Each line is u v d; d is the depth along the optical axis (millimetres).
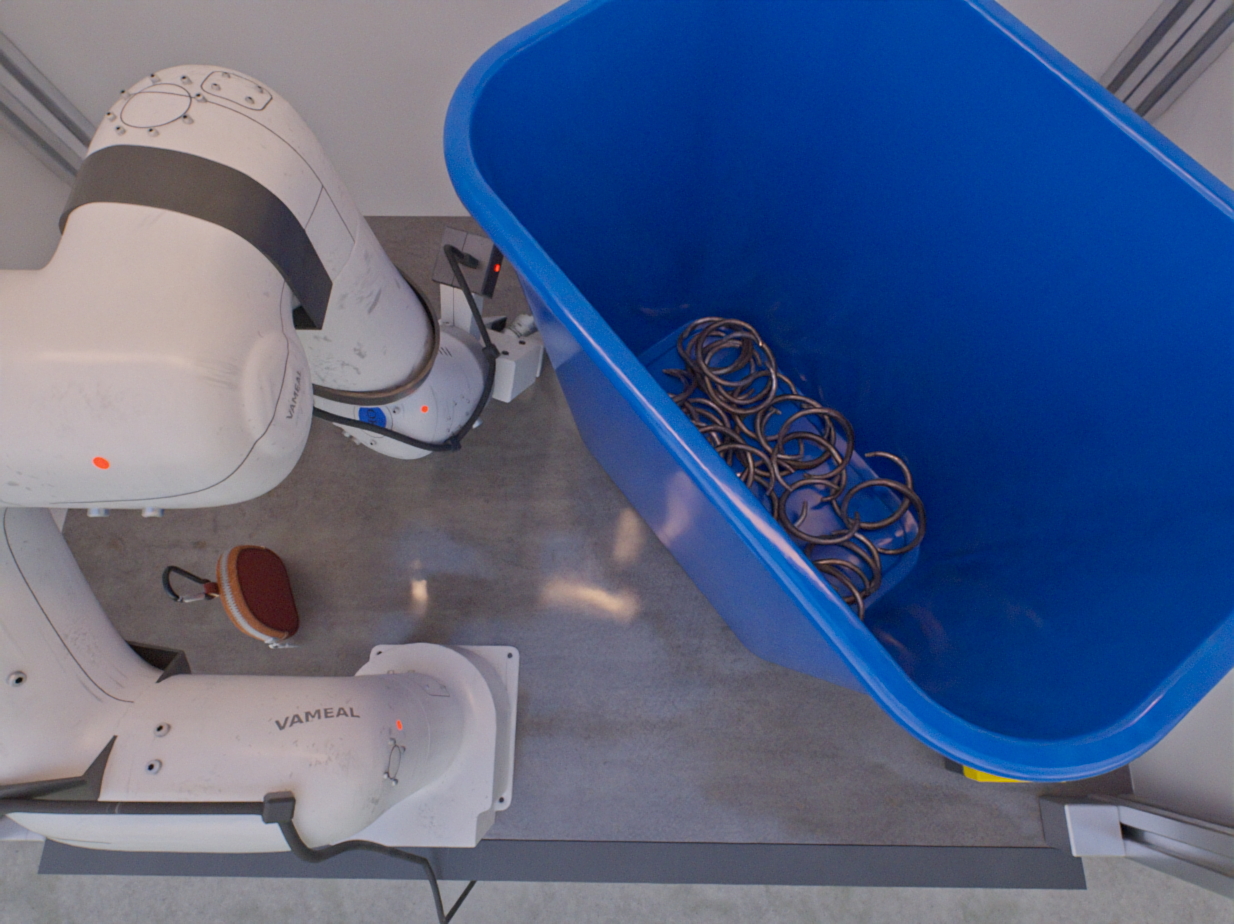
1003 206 358
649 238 501
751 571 330
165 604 589
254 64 530
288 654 576
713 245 565
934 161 376
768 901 1309
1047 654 293
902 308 465
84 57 526
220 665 574
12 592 264
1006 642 332
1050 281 361
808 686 566
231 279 207
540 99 334
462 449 631
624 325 586
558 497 616
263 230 218
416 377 361
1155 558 302
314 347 303
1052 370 394
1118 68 513
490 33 502
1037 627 323
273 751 292
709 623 582
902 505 574
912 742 553
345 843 346
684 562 551
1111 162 302
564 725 558
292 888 1319
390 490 619
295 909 1309
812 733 555
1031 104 316
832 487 595
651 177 443
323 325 291
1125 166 298
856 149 417
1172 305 317
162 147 207
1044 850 532
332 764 295
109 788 287
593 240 457
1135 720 218
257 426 208
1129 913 1300
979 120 341
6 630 263
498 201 279
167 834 291
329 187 254
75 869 531
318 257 256
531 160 361
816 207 476
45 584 279
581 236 445
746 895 1312
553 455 629
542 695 565
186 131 211
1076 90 297
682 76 387
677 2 342
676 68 378
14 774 276
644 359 655
